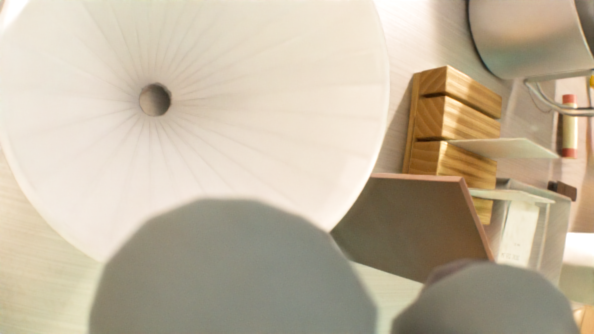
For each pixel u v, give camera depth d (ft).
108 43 0.421
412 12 0.939
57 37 0.316
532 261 1.228
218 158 0.474
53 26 0.305
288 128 0.458
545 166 1.280
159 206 0.377
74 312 0.572
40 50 0.294
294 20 0.446
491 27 0.976
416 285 0.937
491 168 0.911
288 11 0.445
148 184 0.403
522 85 1.199
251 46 0.487
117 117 0.465
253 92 0.501
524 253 1.167
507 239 1.103
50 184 0.275
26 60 0.273
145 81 0.559
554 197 1.170
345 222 0.721
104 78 0.437
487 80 1.088
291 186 0.413
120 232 0.311
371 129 0.408
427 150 0.846
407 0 0.933
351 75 0.427
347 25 0.420
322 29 0.436
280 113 0.472
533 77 1.043
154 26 0.470
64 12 0.314
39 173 0.268
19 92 0.265
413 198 0.513
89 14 0.358
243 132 0.489
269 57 0.480
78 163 0.328
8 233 0.524
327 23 0.431
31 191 0.253
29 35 0.272
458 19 1.031
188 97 0.567
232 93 0.520
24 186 0.251
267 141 0.464
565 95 1.333
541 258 1.249
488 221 0.907
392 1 0.908
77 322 0.573
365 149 0.404
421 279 0.632
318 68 0.448
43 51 0.299
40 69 0.296
